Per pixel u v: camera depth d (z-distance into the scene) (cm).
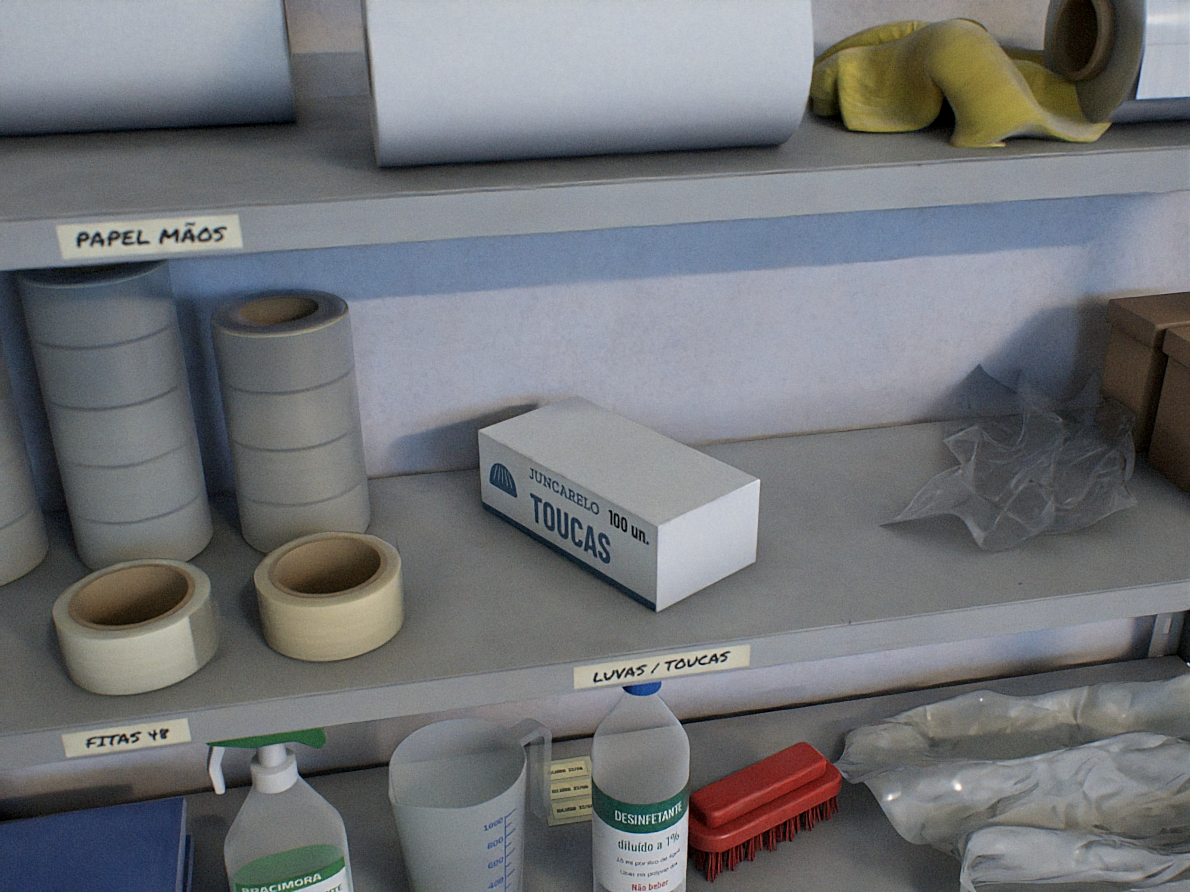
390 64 69.9
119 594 91.2
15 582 98.3
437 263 108.6
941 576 97.9
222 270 105.0
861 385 122.7
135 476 95.3
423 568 99.6
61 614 85.6
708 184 75.2
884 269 117.7
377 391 112.6
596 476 97.3
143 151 81.7
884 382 123.1
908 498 109.3
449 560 100.7
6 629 92.5
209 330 107.0
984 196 79.3
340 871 101.2
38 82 80.6
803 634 91.7
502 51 70.9
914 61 84.3
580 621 92.7
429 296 109.7
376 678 86.7
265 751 95.6
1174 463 110.9
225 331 93.6
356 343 110.2
